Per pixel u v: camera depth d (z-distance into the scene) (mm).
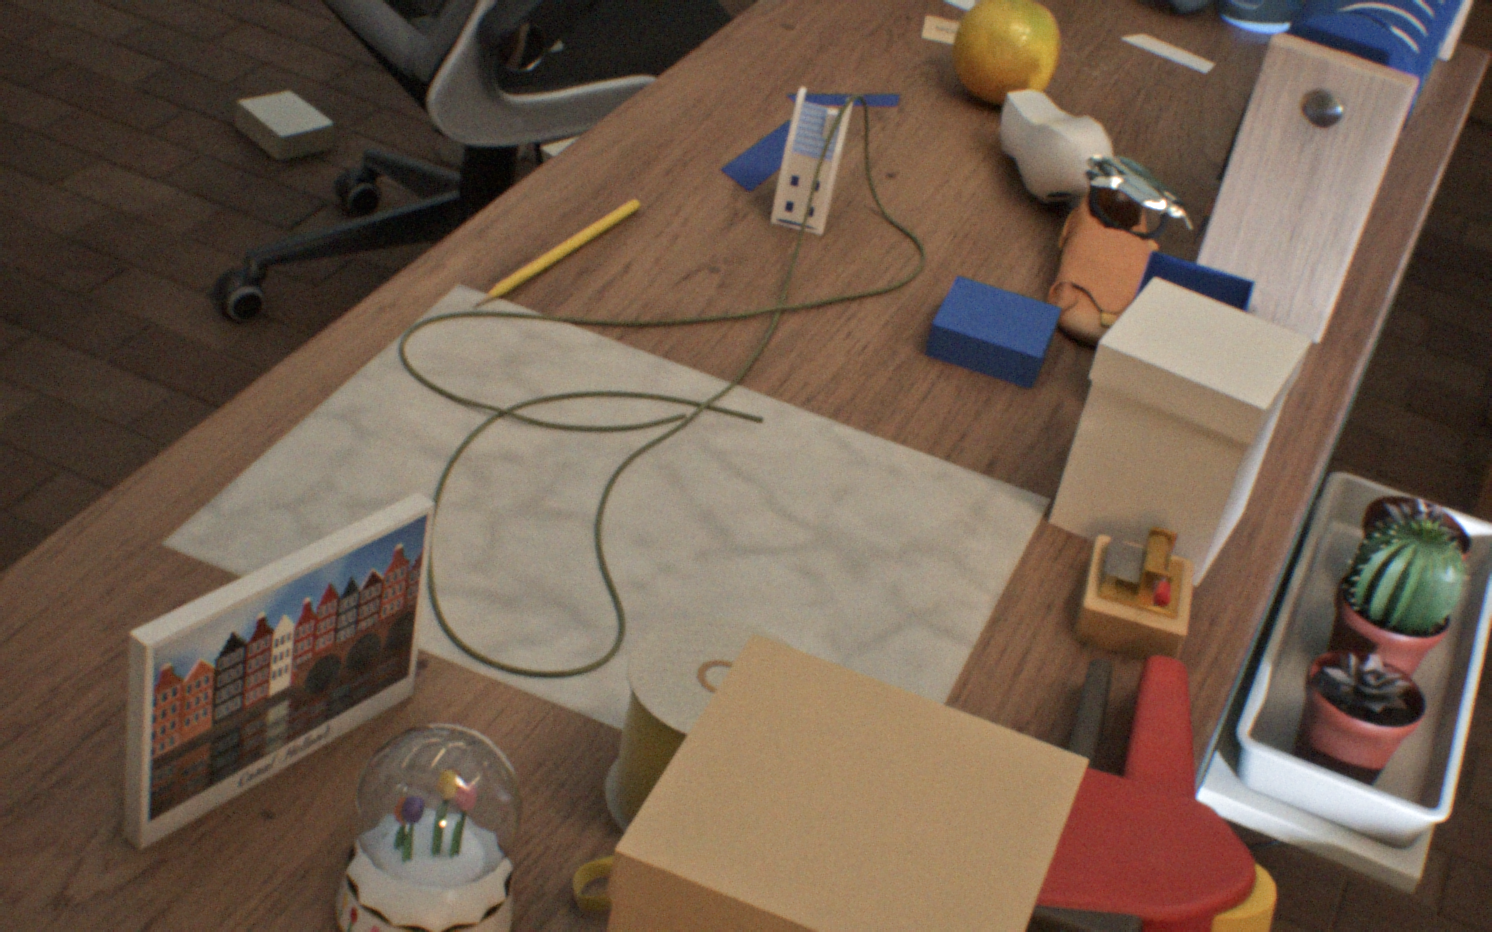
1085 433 1158
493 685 1005
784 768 762
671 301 1313
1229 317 1176
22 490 2513
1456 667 1820
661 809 734
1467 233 3775
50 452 2579
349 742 958
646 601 1074
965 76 1601
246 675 885
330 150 3298
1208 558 1166
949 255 1423
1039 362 1294
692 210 1410
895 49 1678
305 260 2868
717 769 755
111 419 2654
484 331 1248
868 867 729
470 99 2489
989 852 746
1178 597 1113
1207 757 1402
